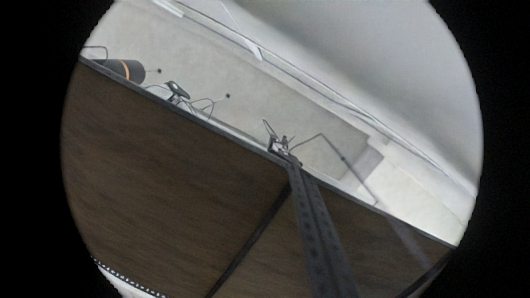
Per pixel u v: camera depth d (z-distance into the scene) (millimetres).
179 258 613
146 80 2509
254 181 496
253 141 1682
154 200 519
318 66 503
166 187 502
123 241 589
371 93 428
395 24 130
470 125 195
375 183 2624
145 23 2228
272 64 2007
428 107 258
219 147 460
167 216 541
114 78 378
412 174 1867
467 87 131
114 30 2227
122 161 472
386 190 3240
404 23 121
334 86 700
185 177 490
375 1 118
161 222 550
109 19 2155
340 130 2817
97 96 406
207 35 1934
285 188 503
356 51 238
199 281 663
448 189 1431
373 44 188
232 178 492
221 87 2570
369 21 150
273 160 453
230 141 454
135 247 598
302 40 341
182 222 549
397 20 123
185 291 695
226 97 2617
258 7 286
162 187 502
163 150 461
